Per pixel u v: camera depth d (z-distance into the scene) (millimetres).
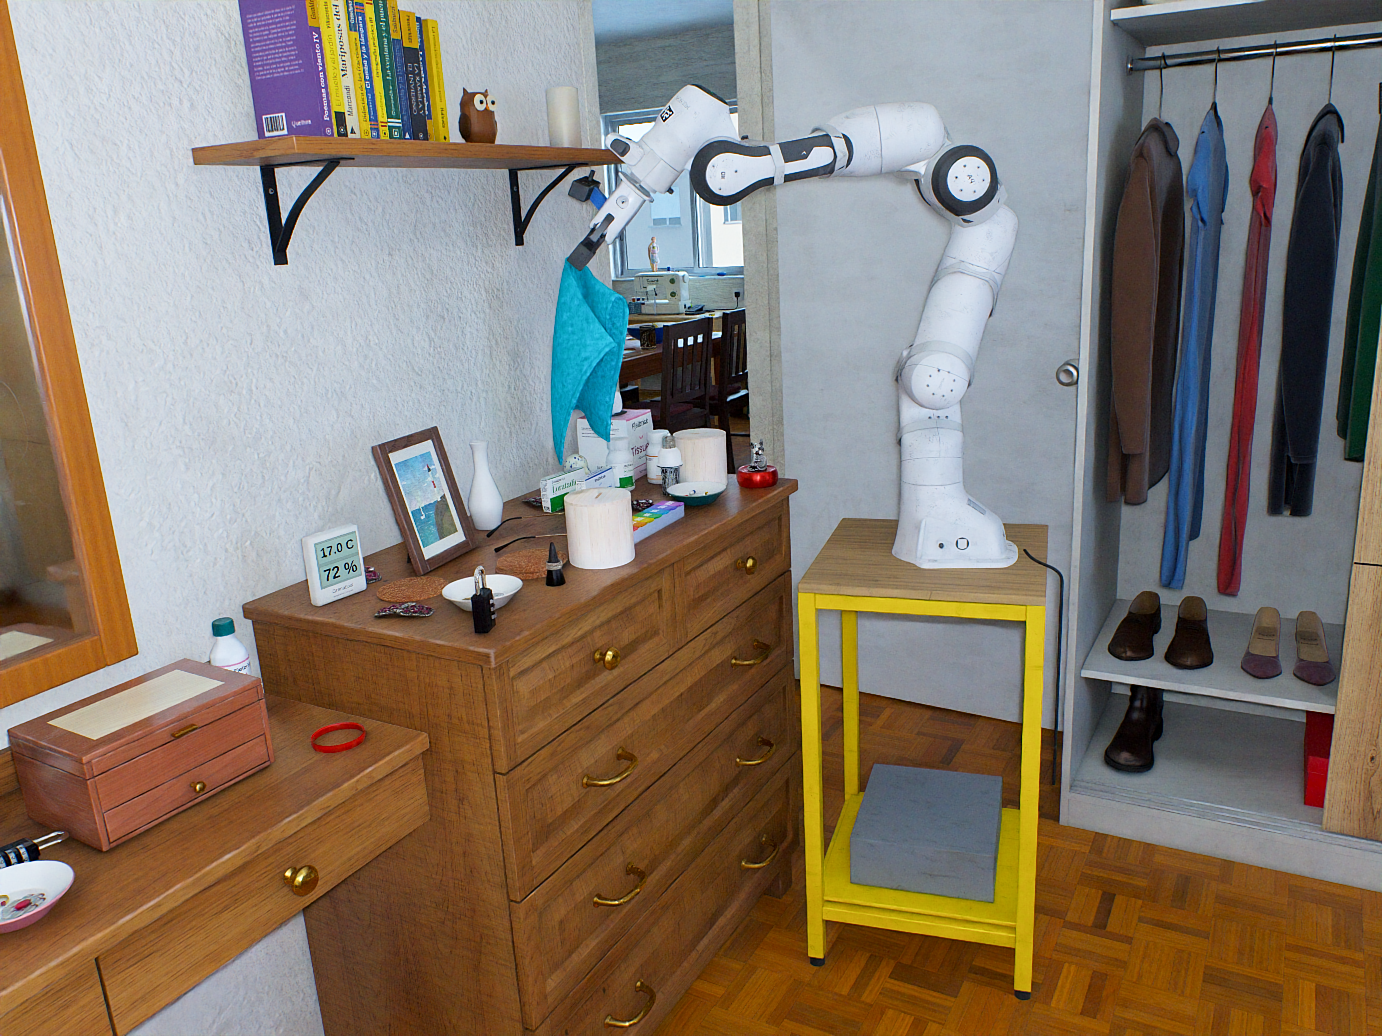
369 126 1484
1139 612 2693
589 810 1575
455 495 1720
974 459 2854
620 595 1590
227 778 1263
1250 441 2238
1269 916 2143
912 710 3106
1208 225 2209
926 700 3114
